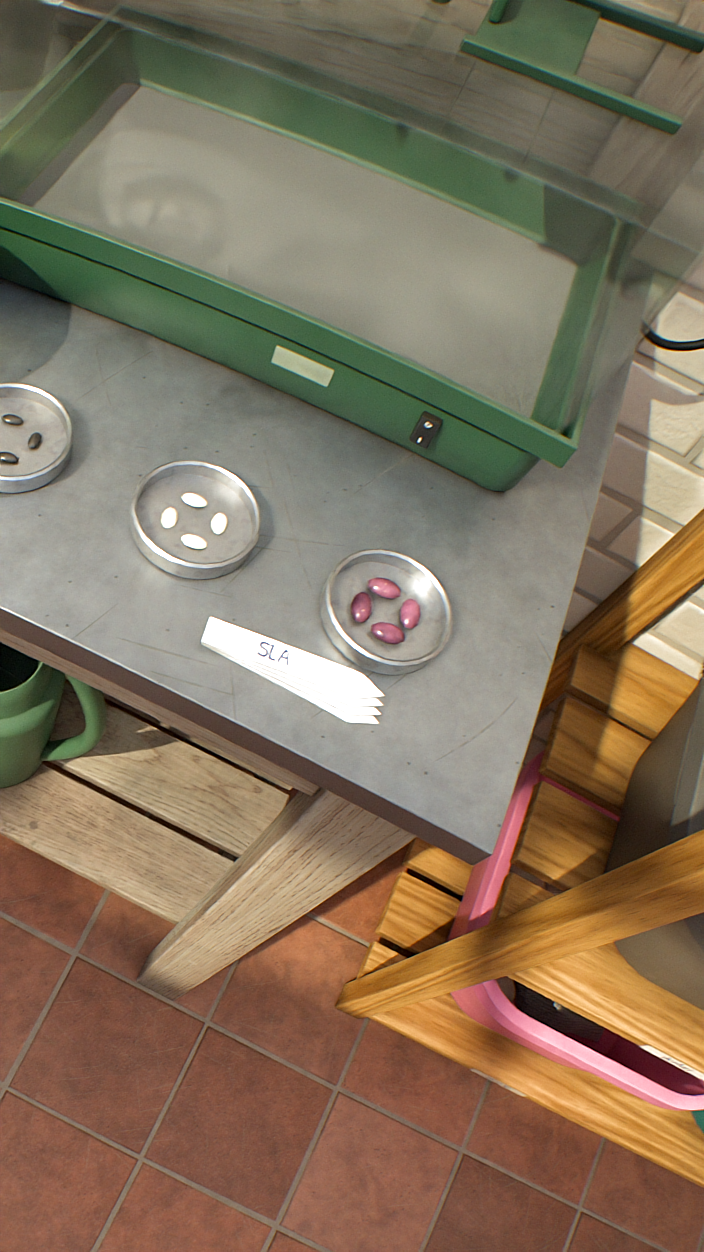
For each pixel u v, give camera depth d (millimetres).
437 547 506
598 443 537
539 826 907
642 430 763
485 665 482
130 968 1286
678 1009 845
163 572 496
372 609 487
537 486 523
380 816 475
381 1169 1198
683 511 809
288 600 492
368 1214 1178
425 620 485
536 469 528
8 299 561
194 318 518
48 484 513
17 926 1304
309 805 565
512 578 501
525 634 489
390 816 469
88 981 1279
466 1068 1243
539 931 761
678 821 695
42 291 559
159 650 480
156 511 504
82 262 519
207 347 534
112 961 1289
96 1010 1266
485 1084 1237
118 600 490
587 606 984
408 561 487
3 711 958
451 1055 1200
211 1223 1176
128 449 523
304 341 484
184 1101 1228
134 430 527
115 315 547
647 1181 1187
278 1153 1206
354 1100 1228
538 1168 1196
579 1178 1191
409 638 482
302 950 1296
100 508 509
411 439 504
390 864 1339
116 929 1303
